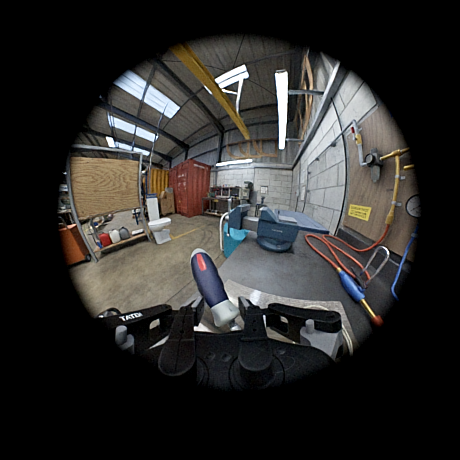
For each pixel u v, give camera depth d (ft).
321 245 0.980
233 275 0.615
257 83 2.746
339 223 1.264
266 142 8.641
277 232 1.012
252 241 1.206
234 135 10.195
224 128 10.381
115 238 1.880
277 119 6.918
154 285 1.678
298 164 5.478
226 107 2.122
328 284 0.359
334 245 0.903
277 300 0.368
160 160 20.415
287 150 7.915
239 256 0.873
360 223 0.615
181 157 16.651
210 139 12.018
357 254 0.510
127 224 5.143
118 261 1.472
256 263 0.772
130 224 5.374
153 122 5.650
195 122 8.732
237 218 1.223
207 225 8.748
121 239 2.339
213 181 12.585
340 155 1.030
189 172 9.209
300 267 0.652
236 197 10.985
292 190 7.902
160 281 1.972
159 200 9.544
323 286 0.363
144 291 1.231
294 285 0.467
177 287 2.053
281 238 1.001
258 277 0.598
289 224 0.926
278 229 0.999
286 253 0.910
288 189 8.508
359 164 0.529
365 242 0.461
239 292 0.451
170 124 7.659
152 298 1.185
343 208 1.162
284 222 0.972
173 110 5.158
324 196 2.112
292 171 7.842
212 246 5.286
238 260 0.809
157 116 4.932
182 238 5.607
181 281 2.377
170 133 9.871
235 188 10.779
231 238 3.638
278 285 0.498
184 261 3.522
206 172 11.970
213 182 12.631
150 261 2.667
